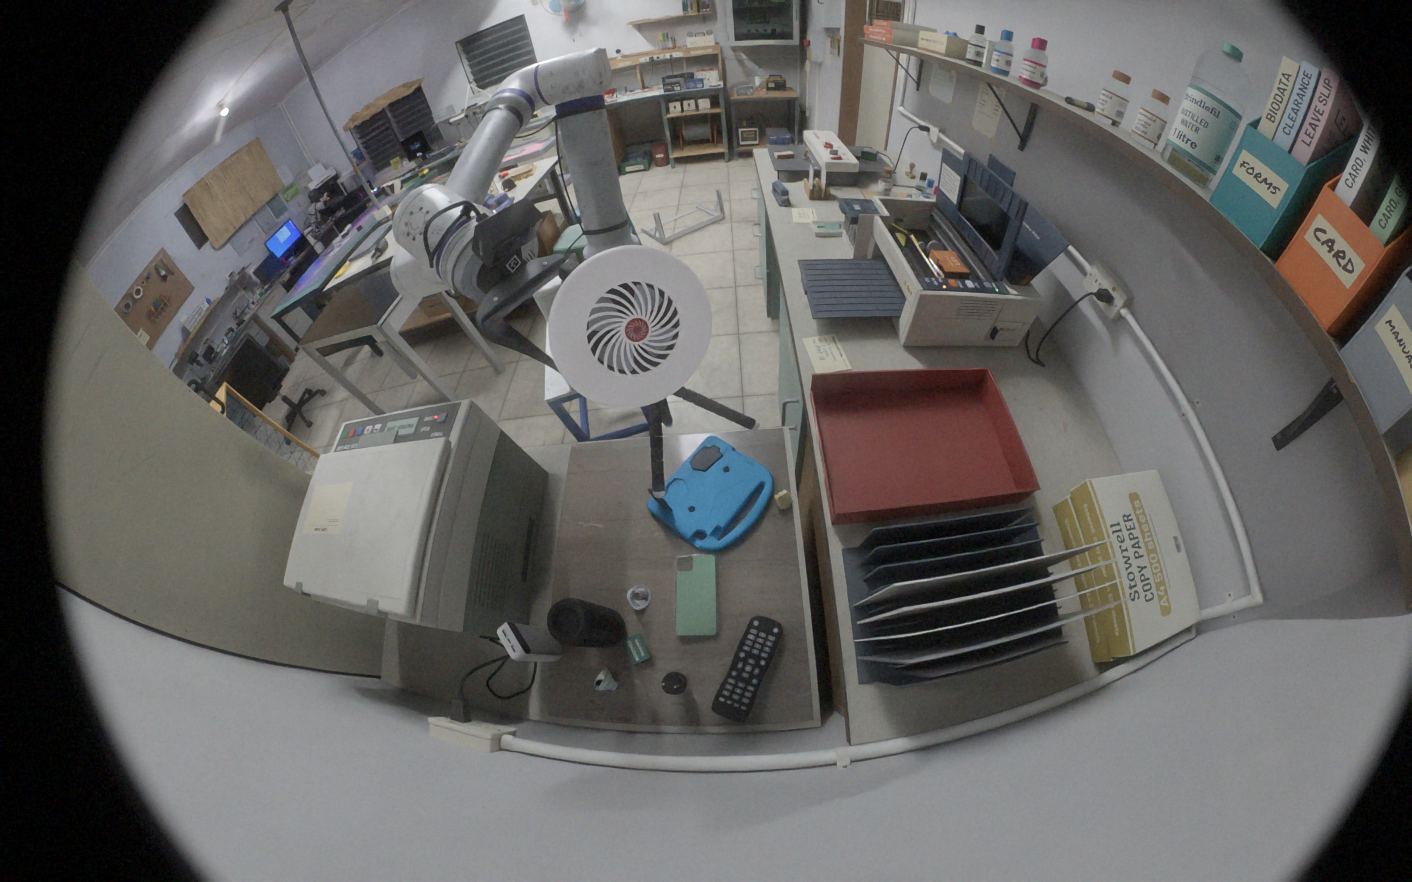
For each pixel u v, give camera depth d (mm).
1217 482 363
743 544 754
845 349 782
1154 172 248
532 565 732
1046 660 463
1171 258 400
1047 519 579
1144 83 269
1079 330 699
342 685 438
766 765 372
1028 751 267
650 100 2491
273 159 1497
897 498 615
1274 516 250
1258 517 282
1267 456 268
